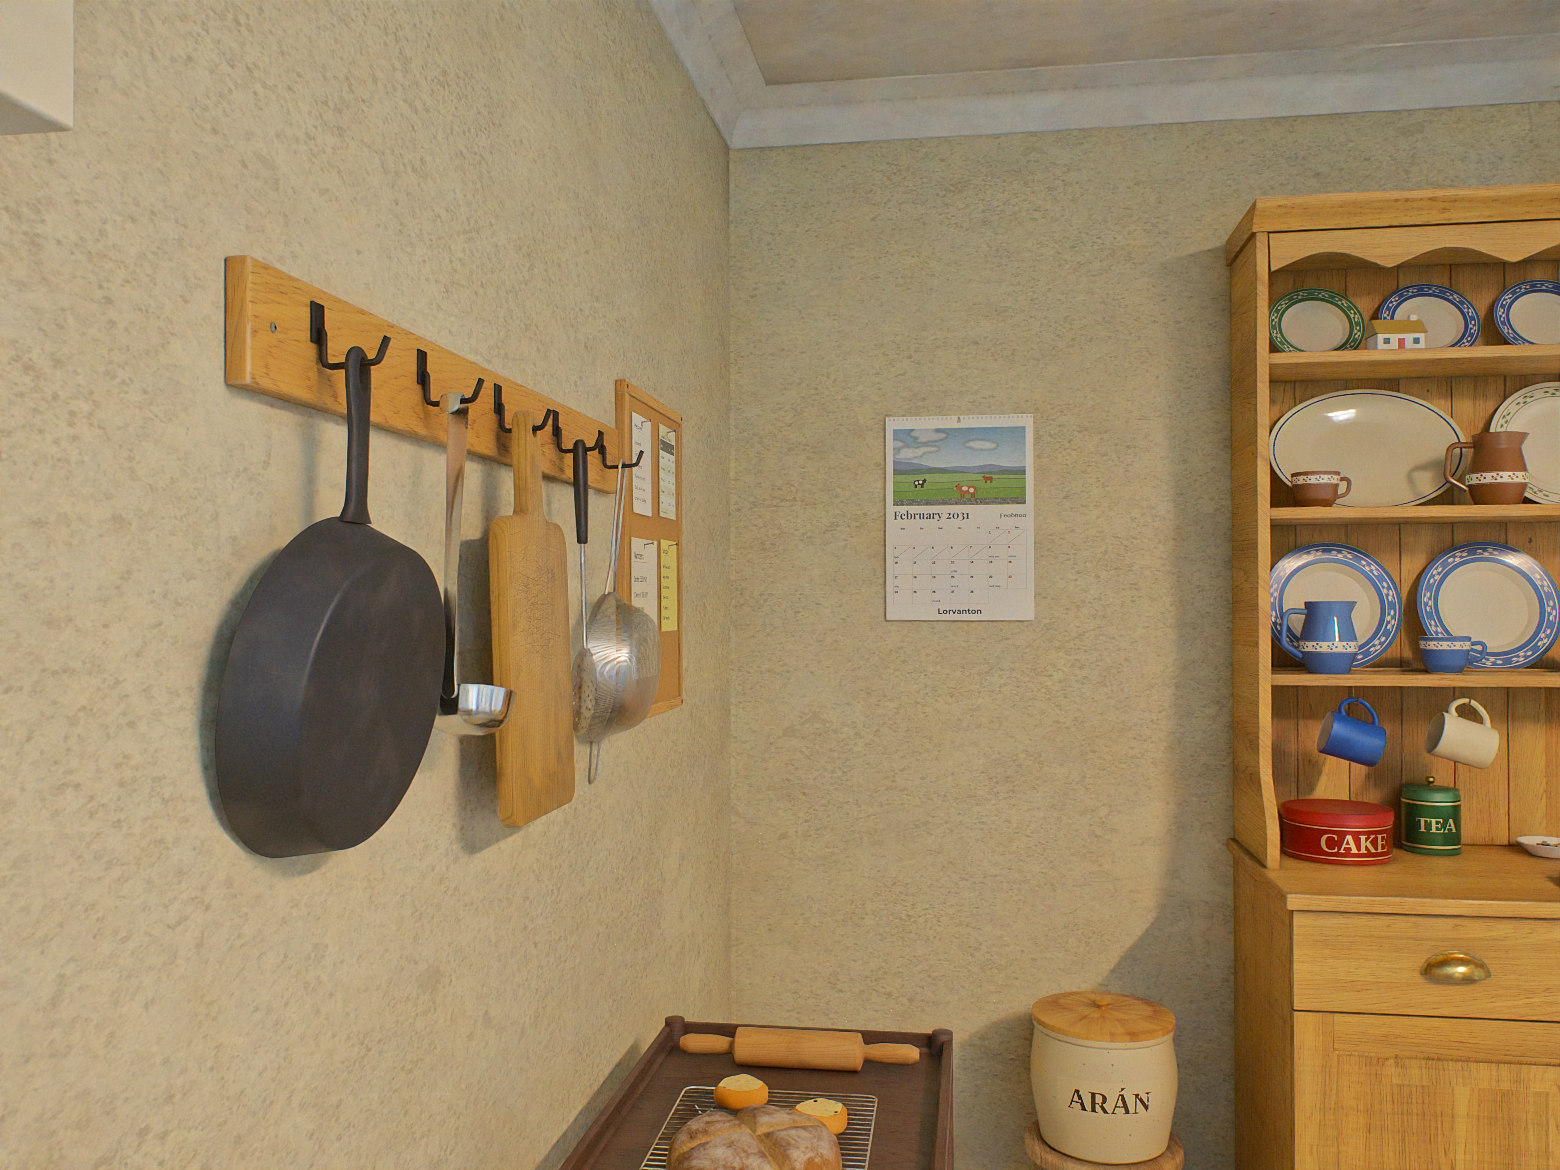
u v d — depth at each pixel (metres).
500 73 1.403
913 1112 1.594
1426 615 2.409
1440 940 2.014
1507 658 2.366
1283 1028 2.108
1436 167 2.489
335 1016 1.034
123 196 0.781
